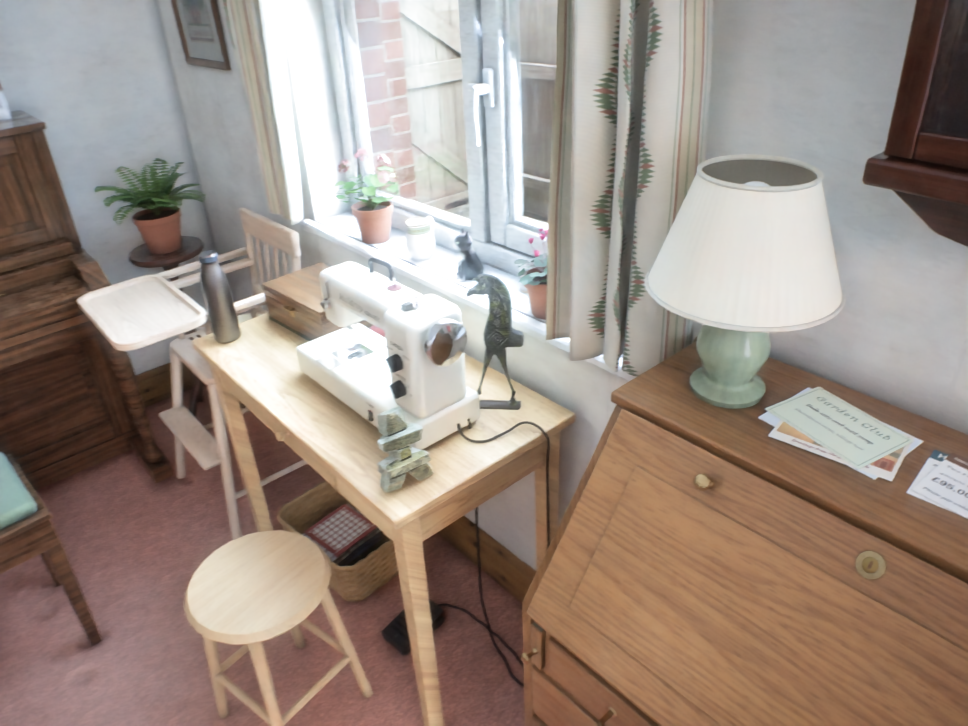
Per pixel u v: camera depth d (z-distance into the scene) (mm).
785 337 1049
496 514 1916
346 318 1486
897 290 898
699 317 828
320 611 1963
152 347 2861
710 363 931
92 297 2030
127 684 1778
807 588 773
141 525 2294
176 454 2420
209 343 1793
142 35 2425
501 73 1482
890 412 917
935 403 913
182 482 2479
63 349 2302
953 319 858
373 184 1790
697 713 821
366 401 1408
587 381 1430
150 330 1828
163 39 2475
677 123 937
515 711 1676
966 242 714
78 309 2034
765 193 773
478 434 1406
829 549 770
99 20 2321
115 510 2363
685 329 1118
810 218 786
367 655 1832
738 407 941
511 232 1640
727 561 835
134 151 2548
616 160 1034
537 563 1676
